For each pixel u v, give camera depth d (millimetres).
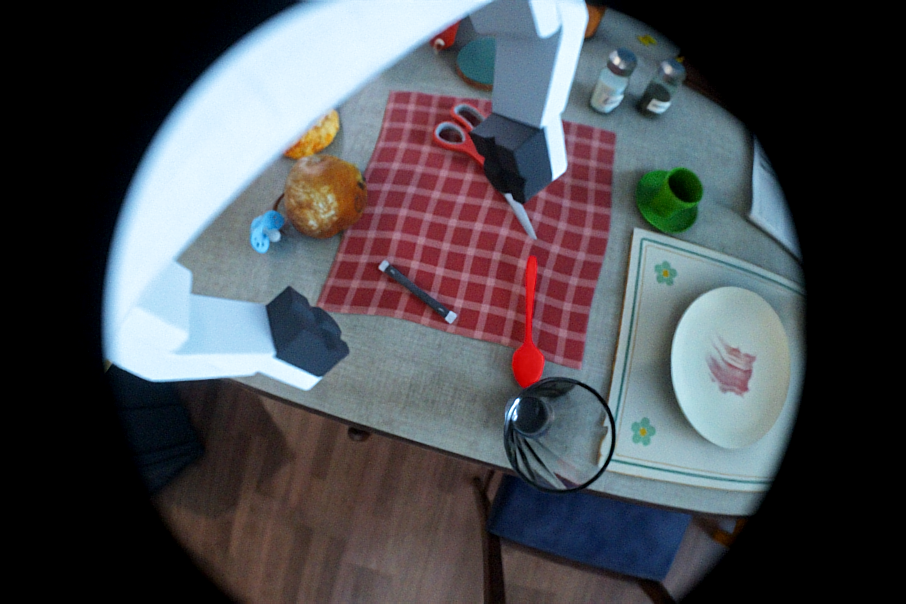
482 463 338
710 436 312
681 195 360
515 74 64
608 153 386
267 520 1025
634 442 332
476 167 387
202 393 1097
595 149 387
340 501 1031
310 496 1035
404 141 396
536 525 577
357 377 354
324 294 369
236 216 389
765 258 361
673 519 569
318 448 1059
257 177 396
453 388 350
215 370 58
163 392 1046
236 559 1004
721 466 323
